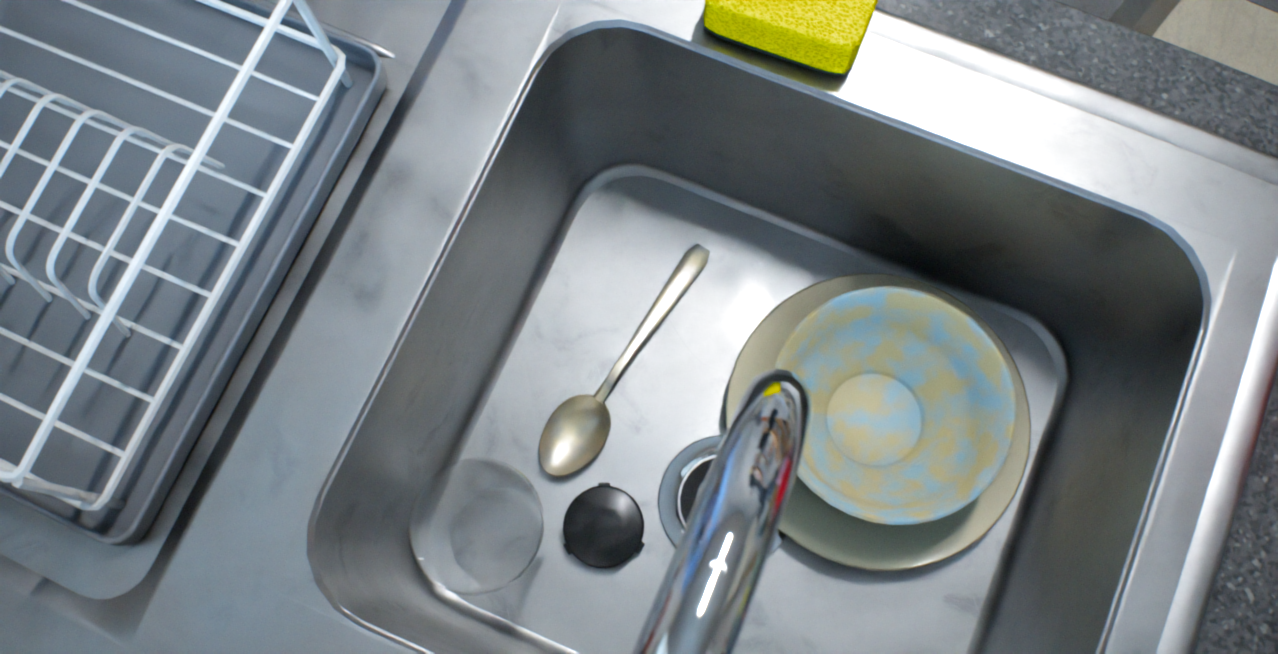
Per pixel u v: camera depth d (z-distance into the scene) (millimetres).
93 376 554
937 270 752
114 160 615
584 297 764
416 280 594
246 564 558
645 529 724
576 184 770
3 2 641
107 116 549
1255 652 541
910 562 697
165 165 613
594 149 754
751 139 693
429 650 550
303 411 577
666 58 648
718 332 756
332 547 587
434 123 616
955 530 704
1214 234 592
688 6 632
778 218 774
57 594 559
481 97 620
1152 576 549
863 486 703
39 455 574
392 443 629
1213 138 604
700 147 730
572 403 738
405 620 601
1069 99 612
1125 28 626
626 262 770
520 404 746
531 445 739
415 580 701
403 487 674
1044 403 740
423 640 568
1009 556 713
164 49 631
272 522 563
